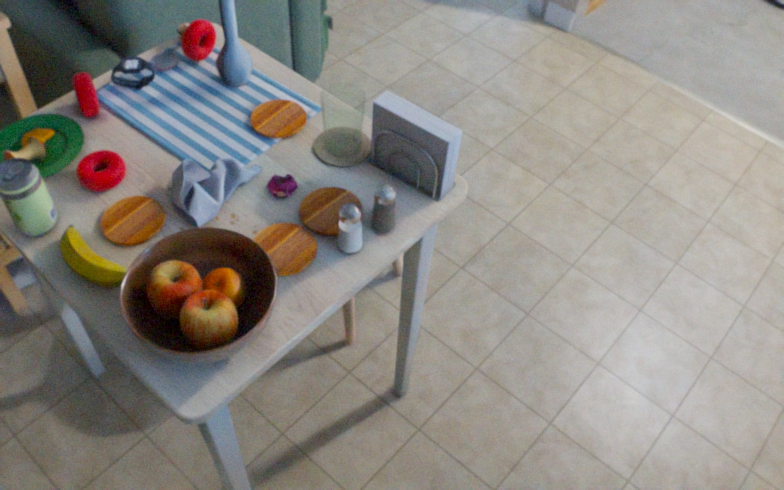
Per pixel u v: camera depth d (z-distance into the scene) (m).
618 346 1.872
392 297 1.937
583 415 1.739
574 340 1.878
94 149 1.203
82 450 1.611
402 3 2.856
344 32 2.706
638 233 2.130
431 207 1.155
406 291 1.405
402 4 2.852
